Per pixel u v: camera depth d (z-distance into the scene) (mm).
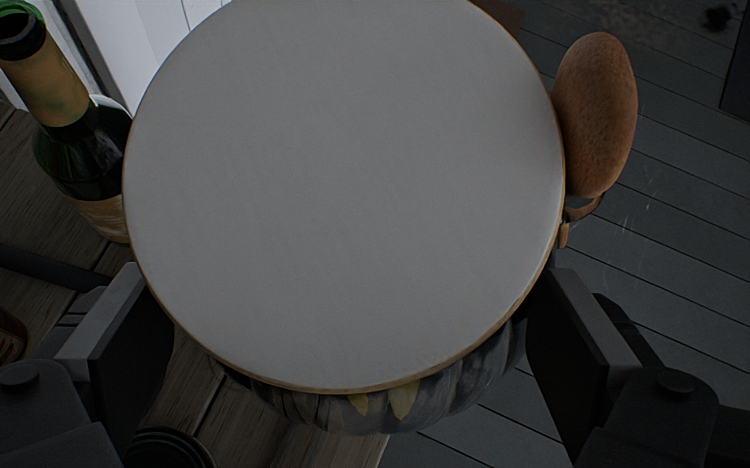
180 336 475
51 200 502
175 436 423
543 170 111
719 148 1462
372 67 118
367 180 113
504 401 1231
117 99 909
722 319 1322
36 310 473
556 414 118
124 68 868
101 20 774
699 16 1583
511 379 1246
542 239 109
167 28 946
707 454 87
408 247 110
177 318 111
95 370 97
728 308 1331
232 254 112
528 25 1531
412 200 112
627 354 101
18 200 500
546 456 1203
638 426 84
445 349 106
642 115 1475
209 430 455
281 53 120
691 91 1506
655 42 1545
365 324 108
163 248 114
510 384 1243
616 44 99
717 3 1602
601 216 1379
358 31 120
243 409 461
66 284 465
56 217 498
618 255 1352
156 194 116
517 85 115
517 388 1241
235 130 118
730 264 1365
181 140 118
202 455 420
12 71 303
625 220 1380
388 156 114
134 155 118
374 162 114
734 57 1547
